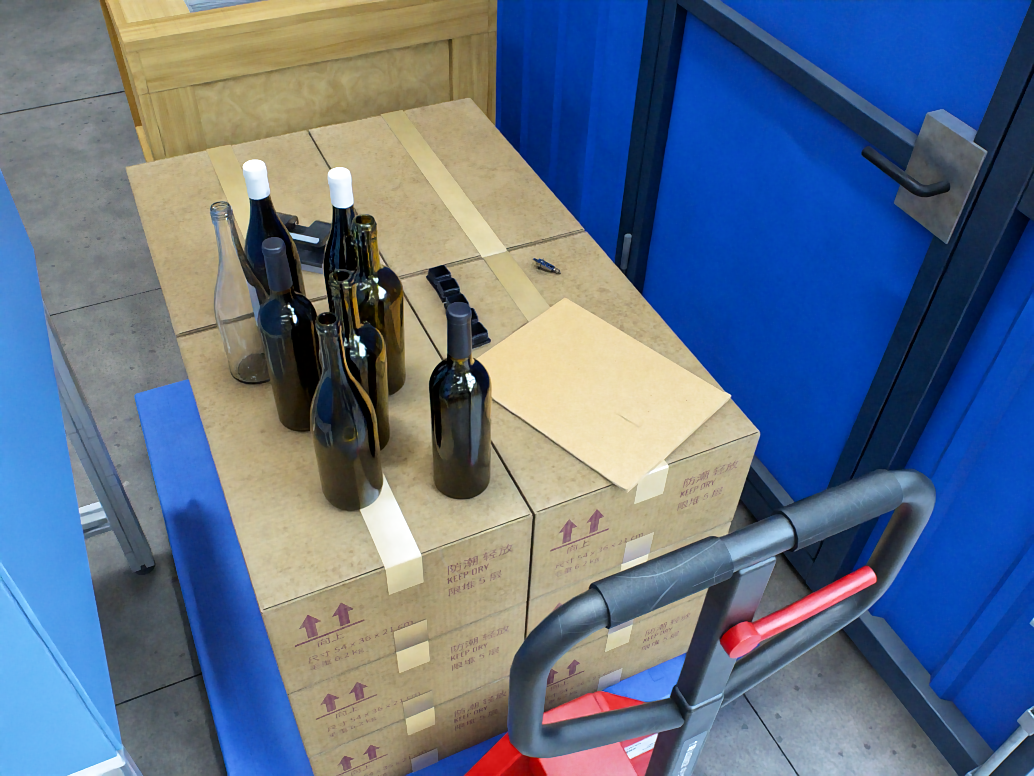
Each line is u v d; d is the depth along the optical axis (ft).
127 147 10.765
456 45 6.843
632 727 2.770
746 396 6.829
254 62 6.278
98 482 5.901
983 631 5.231
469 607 4.250
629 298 5.005
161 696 6.018
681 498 4.417
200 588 6.039
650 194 7.133
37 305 4.352
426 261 5.188
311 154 5.955
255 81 6.444
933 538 5.487
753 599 2.464
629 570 2.221
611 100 7.525
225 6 6.376
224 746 5.301
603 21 7.232
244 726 5.385
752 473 6.871
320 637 3.882
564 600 4.605
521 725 2.388
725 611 2.447
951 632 5.572
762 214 6.028
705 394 4.468
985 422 4.802
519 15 8.644
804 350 6.031
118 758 3.035
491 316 4.869
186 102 6.259
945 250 4.582
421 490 4.038
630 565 4.655
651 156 6.903
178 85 6.159
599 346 4.698
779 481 6.745
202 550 6.245
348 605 3.812
